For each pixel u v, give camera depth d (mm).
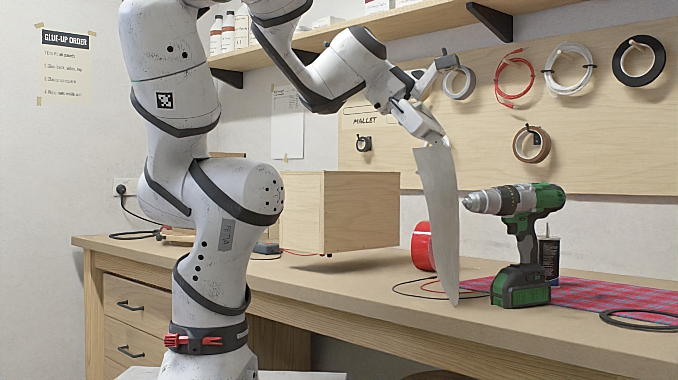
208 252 874
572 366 947
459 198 1885
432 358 1150
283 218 1579
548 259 1304
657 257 1460
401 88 1194
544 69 1648
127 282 2153
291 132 2470
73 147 2429
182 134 838
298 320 1440
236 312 899
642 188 1465
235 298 909
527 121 1688
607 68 1521
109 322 2279
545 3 1602
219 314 892
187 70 820
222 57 2401
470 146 1828
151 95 822
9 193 2270
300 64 1100
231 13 2557
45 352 2375
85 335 2387
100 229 2514
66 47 2395
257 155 2653
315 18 2360
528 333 945
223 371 863
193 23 841
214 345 878
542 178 1659
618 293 1248
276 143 2545
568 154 1603
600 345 870
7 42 2247
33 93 2318
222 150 2856
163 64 804
